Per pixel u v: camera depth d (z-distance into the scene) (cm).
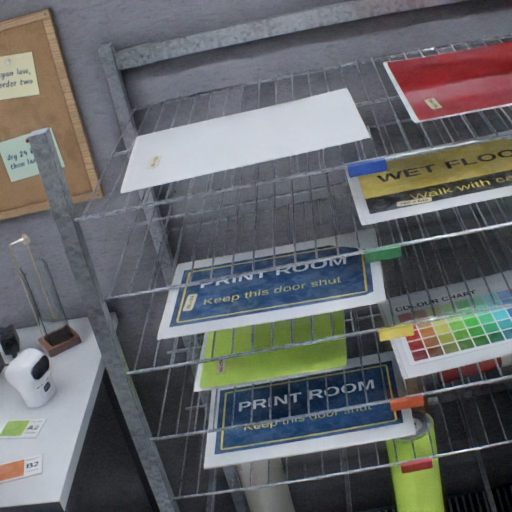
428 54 191.0
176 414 234.6
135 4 187.4
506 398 230.9
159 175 149.6
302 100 169.8
